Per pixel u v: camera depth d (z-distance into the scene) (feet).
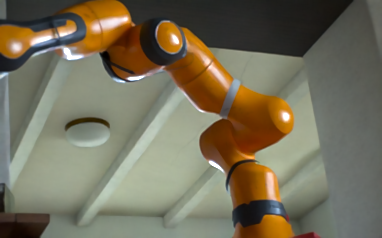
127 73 6.375
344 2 10.981
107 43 6.093
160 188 18.053
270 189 6.480
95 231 18.848
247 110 6.565
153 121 14.660
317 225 20.022
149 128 14.883
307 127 16.170
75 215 18.848
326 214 19.687
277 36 11.536
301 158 17.453
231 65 13.779
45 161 16.237
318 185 18.891
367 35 10.632
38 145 15.597
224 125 6.779
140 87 14.094
